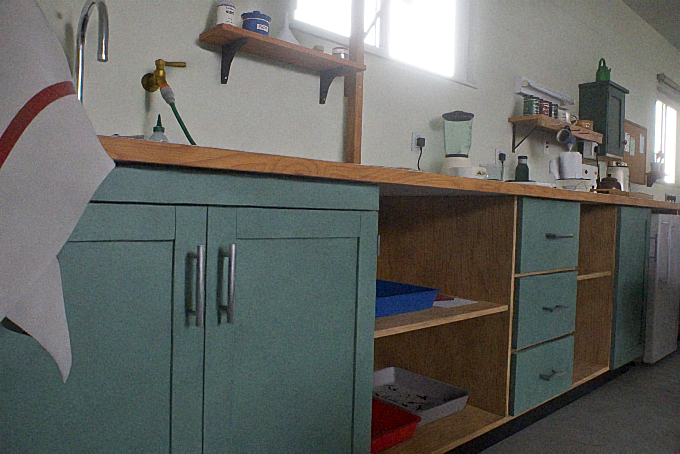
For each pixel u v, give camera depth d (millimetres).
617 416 2034
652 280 2650
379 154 2186
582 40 3523
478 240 1796
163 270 884
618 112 3521
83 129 441
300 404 1098
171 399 895
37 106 420
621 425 1944
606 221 2344
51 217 419
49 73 438
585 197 1938
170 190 880
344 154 2051
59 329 493
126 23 1461
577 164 2634
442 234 1911
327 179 1159
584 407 2130
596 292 2373
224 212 951
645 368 2707
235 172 989
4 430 727
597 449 1736
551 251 1845
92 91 1407
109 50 1433
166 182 874
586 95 3463
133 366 854
